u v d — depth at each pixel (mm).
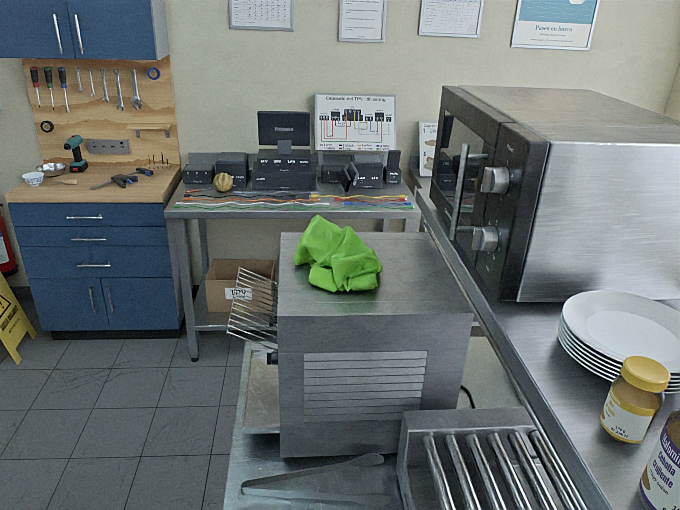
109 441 2287
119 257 2657
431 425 995
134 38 2373
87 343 2905
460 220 982
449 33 2748
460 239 983
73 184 2613
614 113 888
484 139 856
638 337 693
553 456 654
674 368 621
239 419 1232
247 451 1147
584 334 687
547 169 712
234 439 1177
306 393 1038
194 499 2045
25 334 2954
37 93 2645
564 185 724
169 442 2298
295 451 1106
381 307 984
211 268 2894
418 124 2972
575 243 769
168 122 2812
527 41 2803
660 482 472
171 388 2609
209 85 2780
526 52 2835
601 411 618
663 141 718
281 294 1012
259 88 2809
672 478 458
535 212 743
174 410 2474
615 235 768
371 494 1017
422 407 1077
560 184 723
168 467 2178
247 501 1034
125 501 2022
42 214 2517
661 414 616
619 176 725
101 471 2143
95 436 2309
